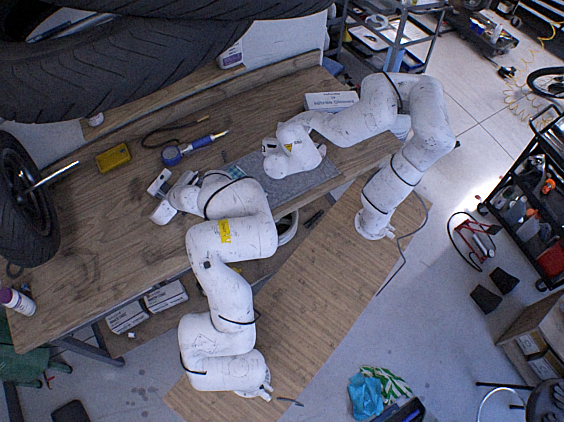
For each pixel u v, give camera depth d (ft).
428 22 11.284
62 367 5.188
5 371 3.968
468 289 6.348
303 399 5.430
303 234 6.220
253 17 1.434
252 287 6.416
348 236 3.963
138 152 4.280
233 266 5.918
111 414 5.155
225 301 2.065
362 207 4.150
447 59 10.077
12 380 4.292
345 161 4.215
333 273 3.747
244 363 2.331
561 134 5.030
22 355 4.207
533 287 6.300
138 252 3.613
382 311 6.184
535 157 5.577
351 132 2.536
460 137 8.327
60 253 3.581
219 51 1.683
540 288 6.131
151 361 5.692
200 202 2.400
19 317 3.177
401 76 2.409
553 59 10.855
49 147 3.719
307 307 3.564
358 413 5.270
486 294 6.104
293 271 3.758
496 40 9.756
